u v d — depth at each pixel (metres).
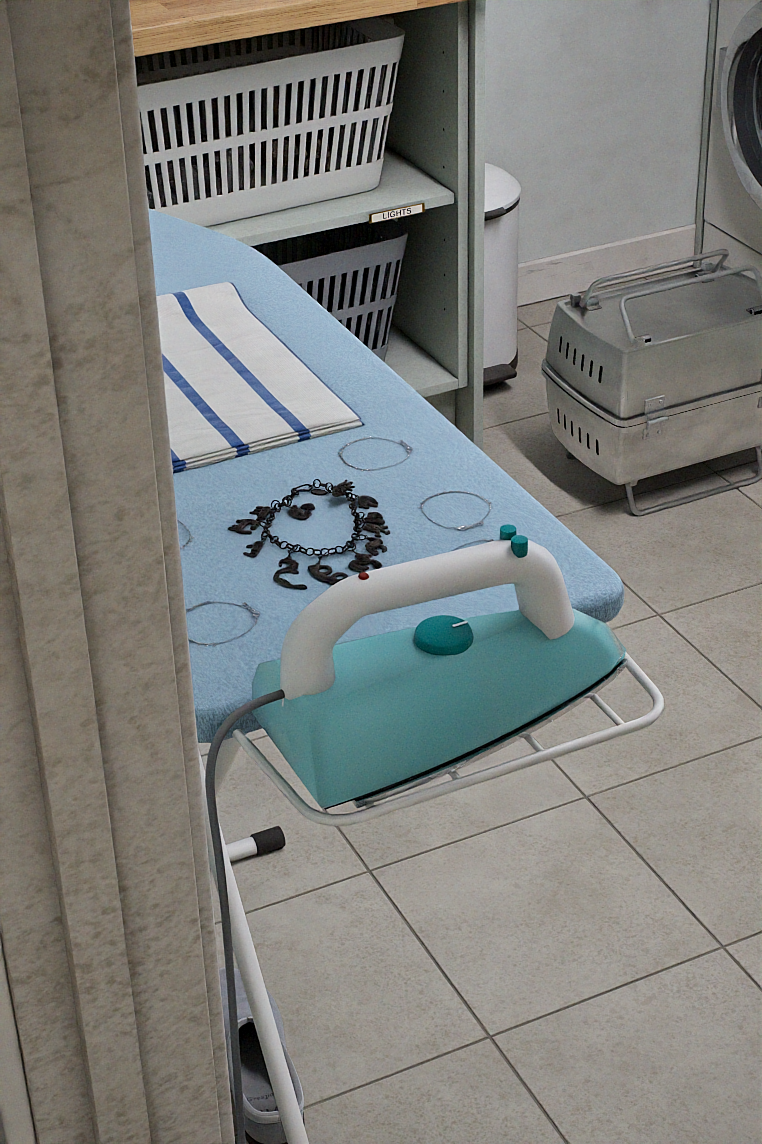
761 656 2.943
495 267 3.579
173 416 1.758
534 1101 2.225
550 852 2.581
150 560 0.890
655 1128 2.185
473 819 2.641
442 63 3.111
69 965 0.986
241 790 2.705
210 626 1.484
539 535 1.583
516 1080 2.249
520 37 3.695
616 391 3.143
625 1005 2.345
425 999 2.361
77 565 0.874
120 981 0.994
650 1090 2.232
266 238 3.077
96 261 0.805
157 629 0.911
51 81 0.759
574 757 2.749
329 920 2.482
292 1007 2.355
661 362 3.143
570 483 3.390
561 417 3.323
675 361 3.155
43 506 0.837
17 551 0.842
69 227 0.793
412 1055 2.286
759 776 2.703
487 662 1.355
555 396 3.324
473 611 1.493
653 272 4.100
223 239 2.107
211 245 2.094
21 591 0.853
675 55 3.870
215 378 1.819
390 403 1.781
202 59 3.320
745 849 2.576
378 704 1.313
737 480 3.384
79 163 0.781
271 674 1.343
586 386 3.209
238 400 1.780
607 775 2.713
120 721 0.927
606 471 3.248
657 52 3.848
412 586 1.311
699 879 2.529
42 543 0.846
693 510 3.304
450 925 2.468
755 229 3.893
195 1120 1.088
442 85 3.131
